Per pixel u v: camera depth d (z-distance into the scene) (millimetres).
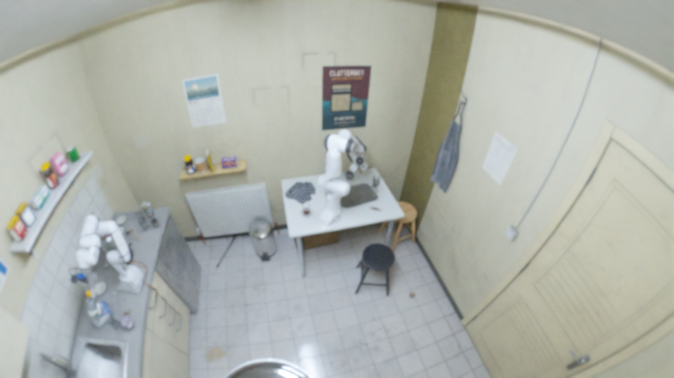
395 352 1829
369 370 1703
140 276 1253
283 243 2733
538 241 1217
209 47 1539
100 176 1513
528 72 1137
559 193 1070
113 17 1049
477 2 1185
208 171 2040
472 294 1872
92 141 1413
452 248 2139
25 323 451
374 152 2564
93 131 1424
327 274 2455
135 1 786
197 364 1573
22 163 662
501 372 1437
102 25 1095
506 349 1428
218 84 1731
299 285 2334
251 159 2226
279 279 2370
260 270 2432
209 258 2474
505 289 1502
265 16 1528
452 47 1729
